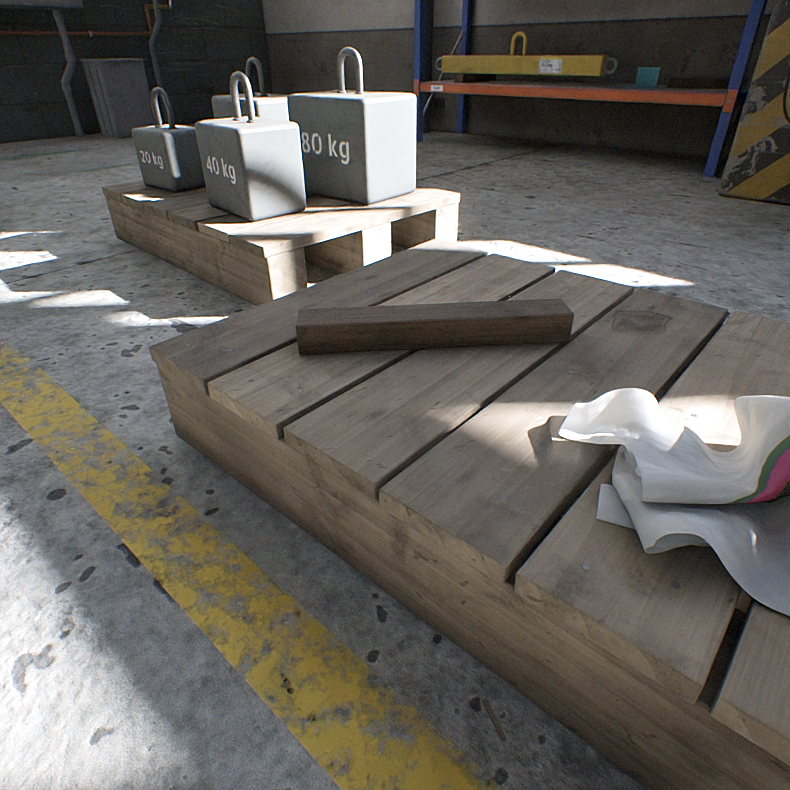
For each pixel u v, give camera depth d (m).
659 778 0.381
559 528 0.420
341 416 0.552
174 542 0.598
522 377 0.632
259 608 0.526
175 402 0.710
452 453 0.499
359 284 0.857
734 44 2.325
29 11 3.102
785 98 1.663
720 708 0.314
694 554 0.397
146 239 1.420
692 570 0.385
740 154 1.832
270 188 1.159
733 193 1.890
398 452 0.502
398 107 1.239
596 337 0.694
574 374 0.617
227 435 0.640
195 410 0.675
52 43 3.230
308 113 1.269
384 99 1.200
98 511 0.639
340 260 1.284
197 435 0.706
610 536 0.413
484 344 0.673
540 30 2.827
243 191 1.134
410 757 0.415
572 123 2.907
